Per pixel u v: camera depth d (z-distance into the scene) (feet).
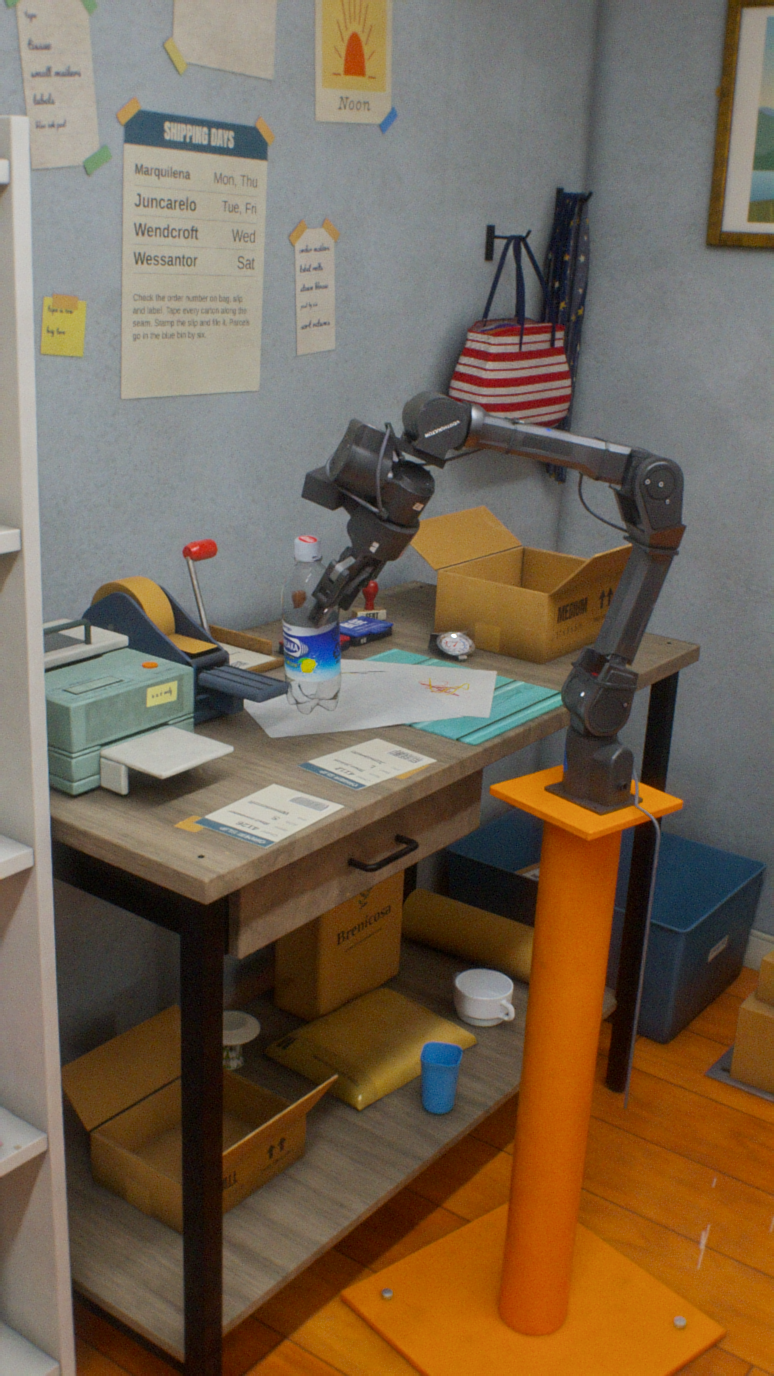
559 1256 6.501
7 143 4.330
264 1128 6.274
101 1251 6.223
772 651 9.564
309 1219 6.495
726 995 9.819
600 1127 8.308
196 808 5.349
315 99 7.240
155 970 7.835
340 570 5.285
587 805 5.729
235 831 5.154
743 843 10.041
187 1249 5.475
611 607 5.677
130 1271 6.112
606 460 5.347
